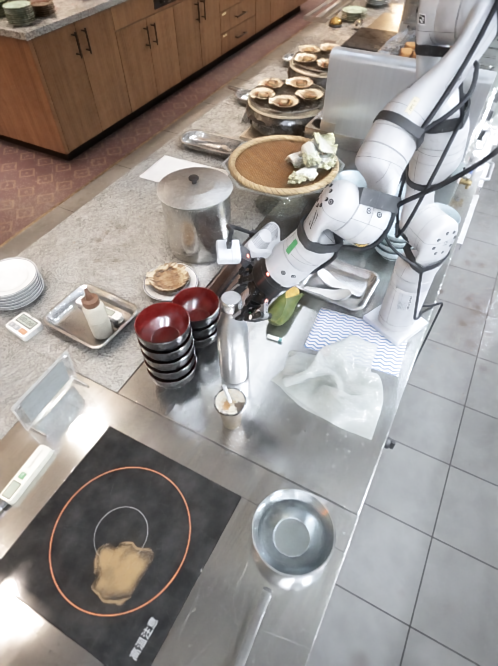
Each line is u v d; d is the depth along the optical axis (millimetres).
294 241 685
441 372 2005
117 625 741
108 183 3057
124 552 814
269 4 4798
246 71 4346
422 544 1537
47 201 2923
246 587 776
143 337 927
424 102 582
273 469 914
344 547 816
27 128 3129
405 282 1006
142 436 966
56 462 929
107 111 3309
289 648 719
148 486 894
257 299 806
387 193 611
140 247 1386
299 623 741
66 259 1352
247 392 1036
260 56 4607
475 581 1462
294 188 1304
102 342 1137
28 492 889
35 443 958
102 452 942
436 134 722
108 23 3036
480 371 2006
